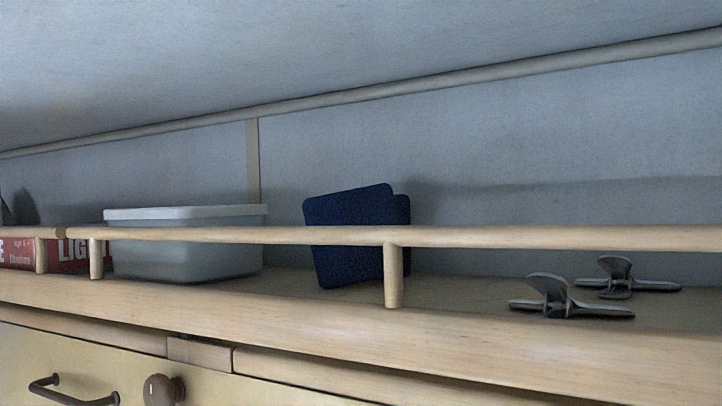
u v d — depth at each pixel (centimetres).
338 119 66.3
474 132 56.6
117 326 61.2
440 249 59.0
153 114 76.7
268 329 38.3
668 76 46.6
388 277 33.0
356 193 50.5
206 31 41.0
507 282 51.0
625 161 48.6
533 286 34.9
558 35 45.2
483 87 55.9
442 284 51.3
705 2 38.0
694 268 45.8
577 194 51.0
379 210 51.1
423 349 31.5
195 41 43.4
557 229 27.4
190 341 53.6
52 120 78.2
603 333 26.2
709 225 23.9
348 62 51.9
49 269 65.9
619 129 48.9
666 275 47.0
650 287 43.0
